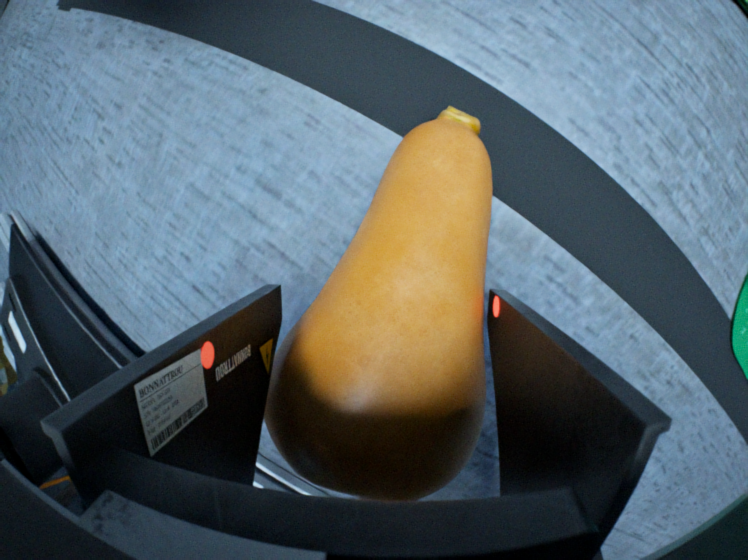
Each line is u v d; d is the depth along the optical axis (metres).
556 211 0.115
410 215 0.089
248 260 0.141
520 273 0.123
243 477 0.068
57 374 0.151
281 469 0.167
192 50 0.123
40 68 0.141
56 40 0.133
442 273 0.085
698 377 0.114
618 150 0.104
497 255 0.123
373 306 0.084
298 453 0.079
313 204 0.131
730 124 0.083
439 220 0.087
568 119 0.105
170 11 0.119
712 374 0.112
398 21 0.108
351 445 0.075
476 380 0.088
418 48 0.109
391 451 0.075
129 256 0.155
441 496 0.155
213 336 0.060
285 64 0.119
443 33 0.106
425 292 0.084
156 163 0.139
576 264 0.118
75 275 0.169
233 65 0.122
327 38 0.113
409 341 0.081
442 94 0.112
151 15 0.121
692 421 0.120
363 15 0.109
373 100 0.117
